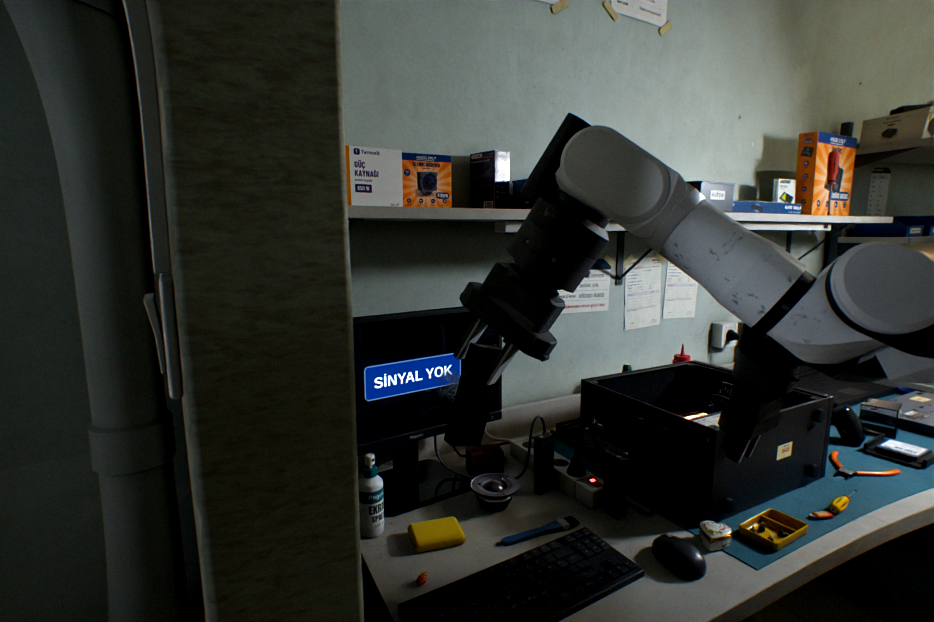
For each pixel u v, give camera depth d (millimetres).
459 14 1176
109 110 780
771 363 769
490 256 1303
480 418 626
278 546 341
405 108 1144
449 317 1113
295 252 321
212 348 306
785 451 1065
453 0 1164
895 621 1469
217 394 310
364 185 912
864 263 420
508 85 1262
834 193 1757
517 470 1205
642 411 1096
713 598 785
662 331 1655
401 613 741
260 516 333
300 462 341
